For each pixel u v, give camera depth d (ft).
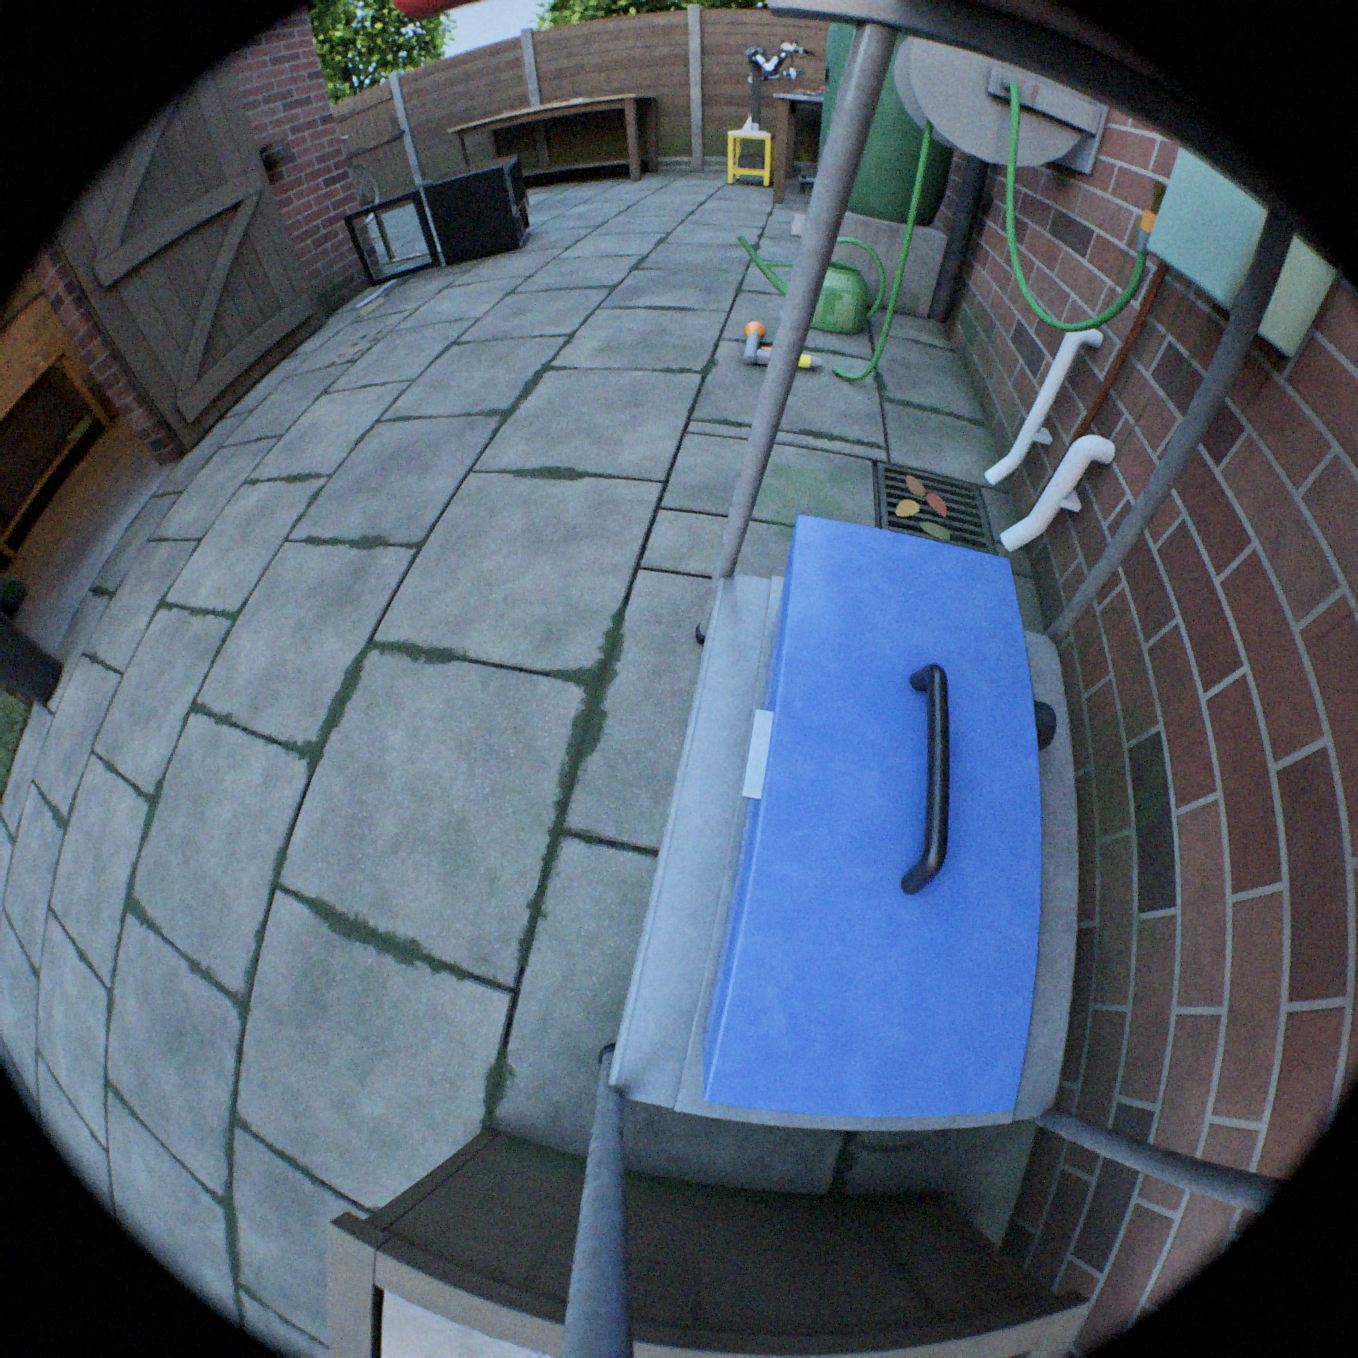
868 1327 0.530
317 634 2.662
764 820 0.969
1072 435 2.198
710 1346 0.481
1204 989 0.884
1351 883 0.456
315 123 3.194
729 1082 0.742
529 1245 0.816
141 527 3.593
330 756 2.295
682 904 1.459
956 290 3.720
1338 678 0.620
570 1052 1.694
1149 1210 0.562
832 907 0.886
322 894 1.965
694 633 2.560
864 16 0.302
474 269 5.857
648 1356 0.453
